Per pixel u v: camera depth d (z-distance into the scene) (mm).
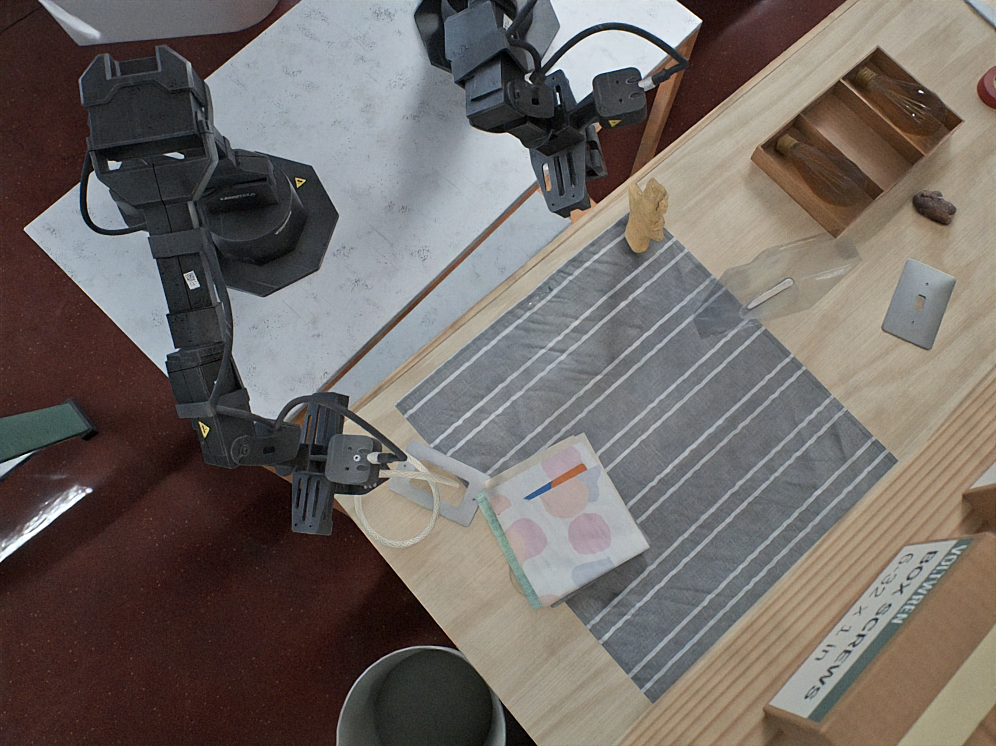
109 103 730
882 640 469
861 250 1150
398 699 1788
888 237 1156
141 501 1929
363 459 810
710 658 547
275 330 1130
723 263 1141
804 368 1100
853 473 1064
